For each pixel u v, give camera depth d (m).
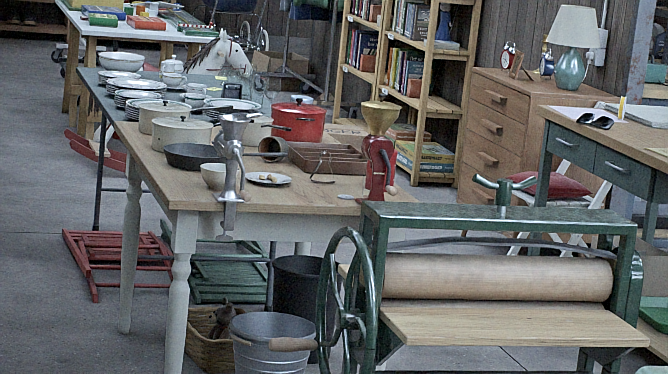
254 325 4.900
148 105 5.152
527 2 7.768
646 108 6.078
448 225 2.809
